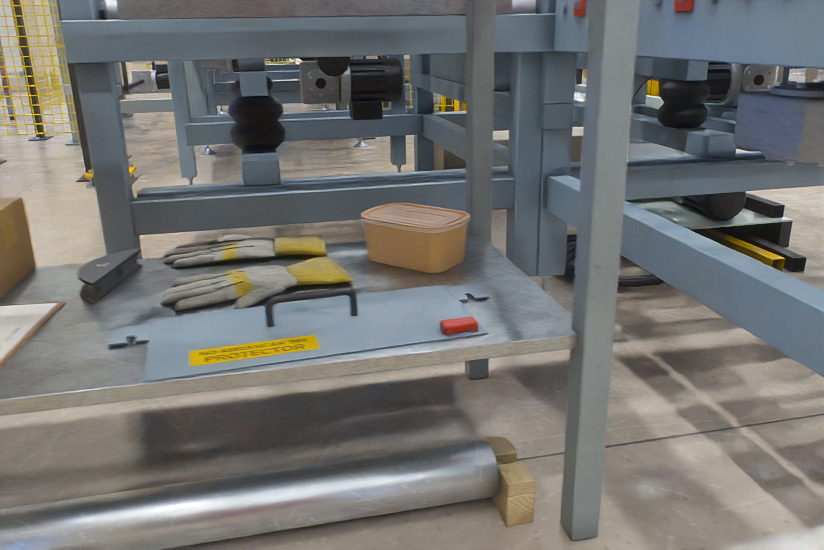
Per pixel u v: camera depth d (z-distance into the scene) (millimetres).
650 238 1187
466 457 990
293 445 1194
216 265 1165
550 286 1902
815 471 1101
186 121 2834
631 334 1599
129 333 894
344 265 1154
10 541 862
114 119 1371
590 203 816
